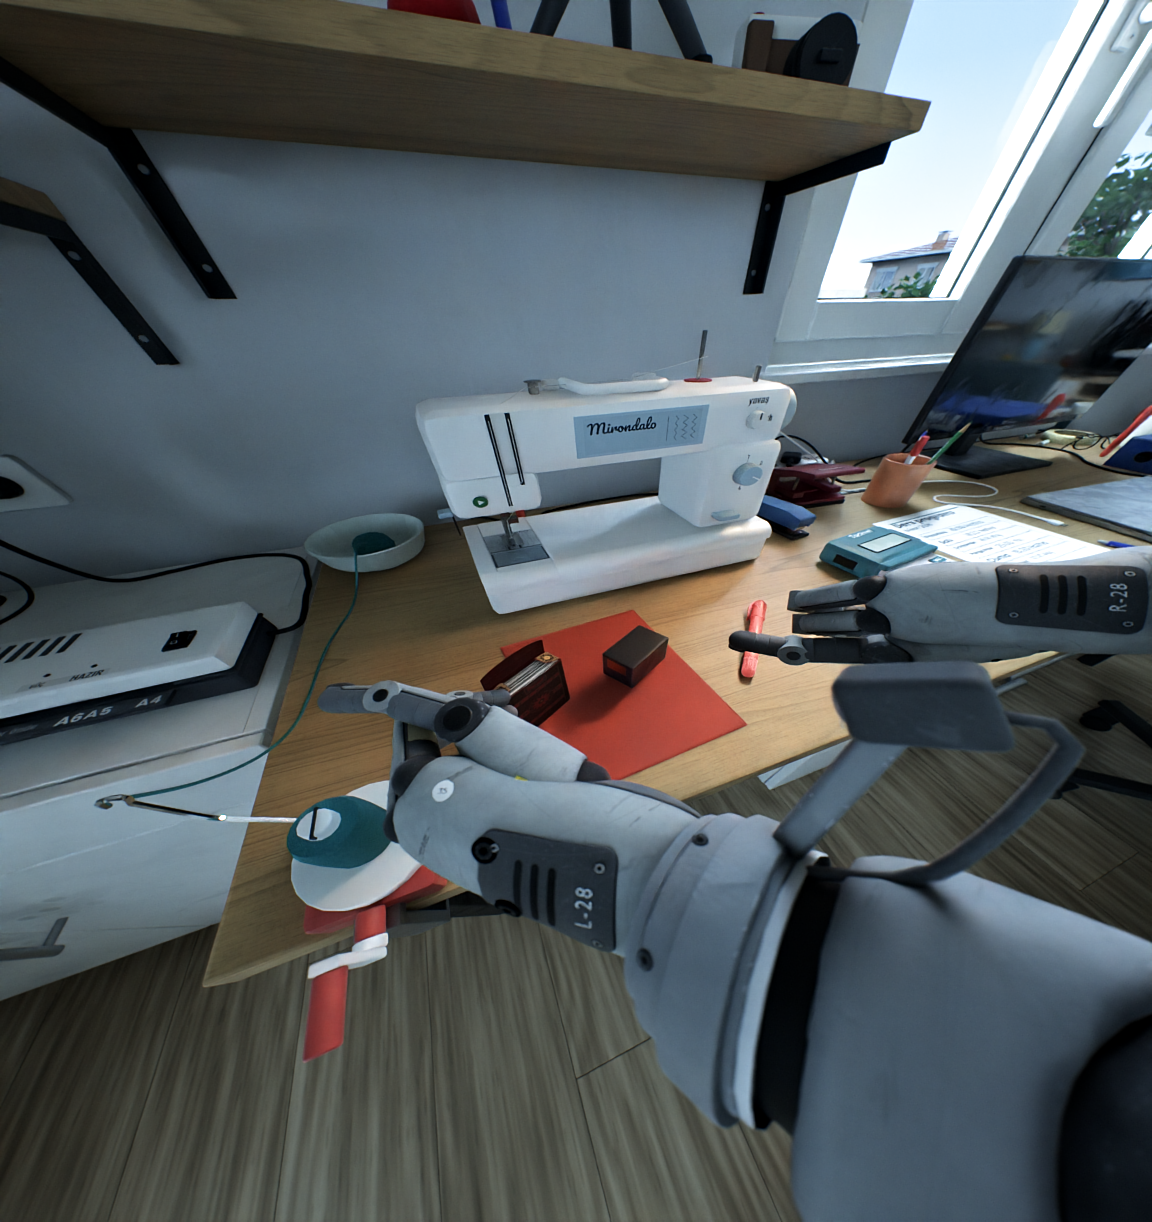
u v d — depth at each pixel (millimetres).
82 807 329
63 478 495
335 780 299
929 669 79
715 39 408
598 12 372
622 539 476
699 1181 500
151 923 575
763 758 307
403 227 433
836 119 351
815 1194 58
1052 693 1119
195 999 645
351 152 384
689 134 372
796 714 340
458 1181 504
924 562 492
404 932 241
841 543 512
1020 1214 53
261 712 374
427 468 640
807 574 521
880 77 513
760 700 353
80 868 398
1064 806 866
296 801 286
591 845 105
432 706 155
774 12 408
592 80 288
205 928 721
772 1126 533
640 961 83
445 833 117
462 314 507
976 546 571
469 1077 573
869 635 207
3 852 338
